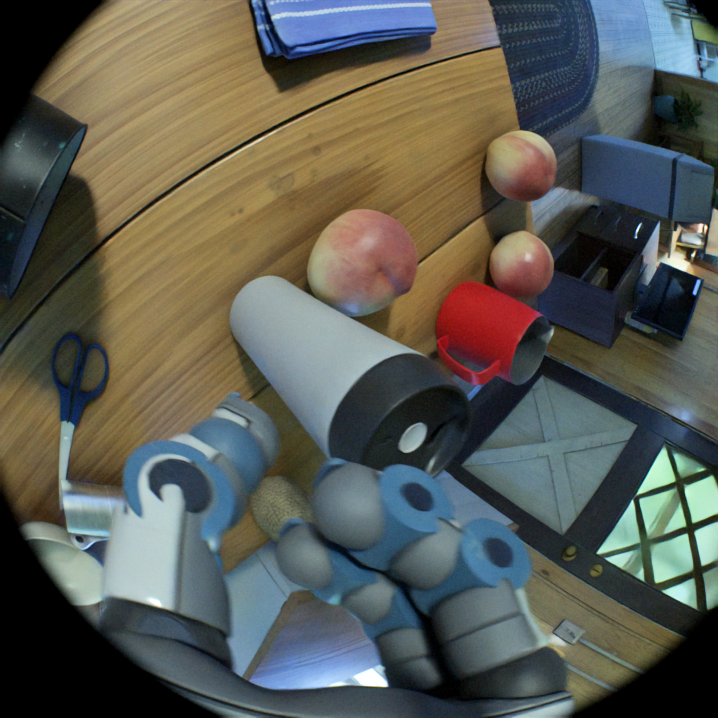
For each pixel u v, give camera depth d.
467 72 0.351
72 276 0.194
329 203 0.314
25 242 0.152
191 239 0.250
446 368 0.505
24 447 0.184
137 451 0.069
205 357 0.288
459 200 0.412
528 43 1.412
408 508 0.085
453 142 0.376
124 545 0.051
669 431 1.525
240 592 0.507
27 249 0.153
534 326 0.453
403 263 0.287
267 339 0.238
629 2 1.990
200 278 0.265
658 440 1.520
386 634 0.084
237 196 0.261
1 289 0.108
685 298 1.770
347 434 0.172
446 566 0.078
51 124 0.103
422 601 0.082
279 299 0.259
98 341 0.222
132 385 0.250
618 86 2.156
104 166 0.186
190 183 0.234
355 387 0.178
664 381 1.726
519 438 1.826
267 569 0.480
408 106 0.325
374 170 0.330
